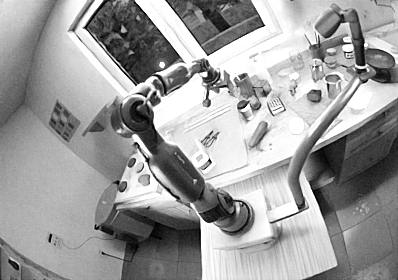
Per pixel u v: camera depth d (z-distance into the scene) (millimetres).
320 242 385
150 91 275
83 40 852
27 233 569
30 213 743
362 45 186
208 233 664
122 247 1661
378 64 415
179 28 852
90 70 973
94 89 1091
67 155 1561
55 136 1454
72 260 921
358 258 530
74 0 551
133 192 968
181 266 1262
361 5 553
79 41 832
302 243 424
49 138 1358
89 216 1495
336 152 807
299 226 475
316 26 226
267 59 990
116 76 1090
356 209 791
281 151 630
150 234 1542
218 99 1179
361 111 470
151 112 273
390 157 775
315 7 690
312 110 657
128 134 258
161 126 1351
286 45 910
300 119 631
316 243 392
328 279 570
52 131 1393
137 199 931
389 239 424
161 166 279
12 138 787
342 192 958
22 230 521
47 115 1219
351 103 507
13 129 818
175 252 1421
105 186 1949
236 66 1033
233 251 544
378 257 405
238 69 1047
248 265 469
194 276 1123
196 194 321
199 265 1196
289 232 482
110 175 1977
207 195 343
